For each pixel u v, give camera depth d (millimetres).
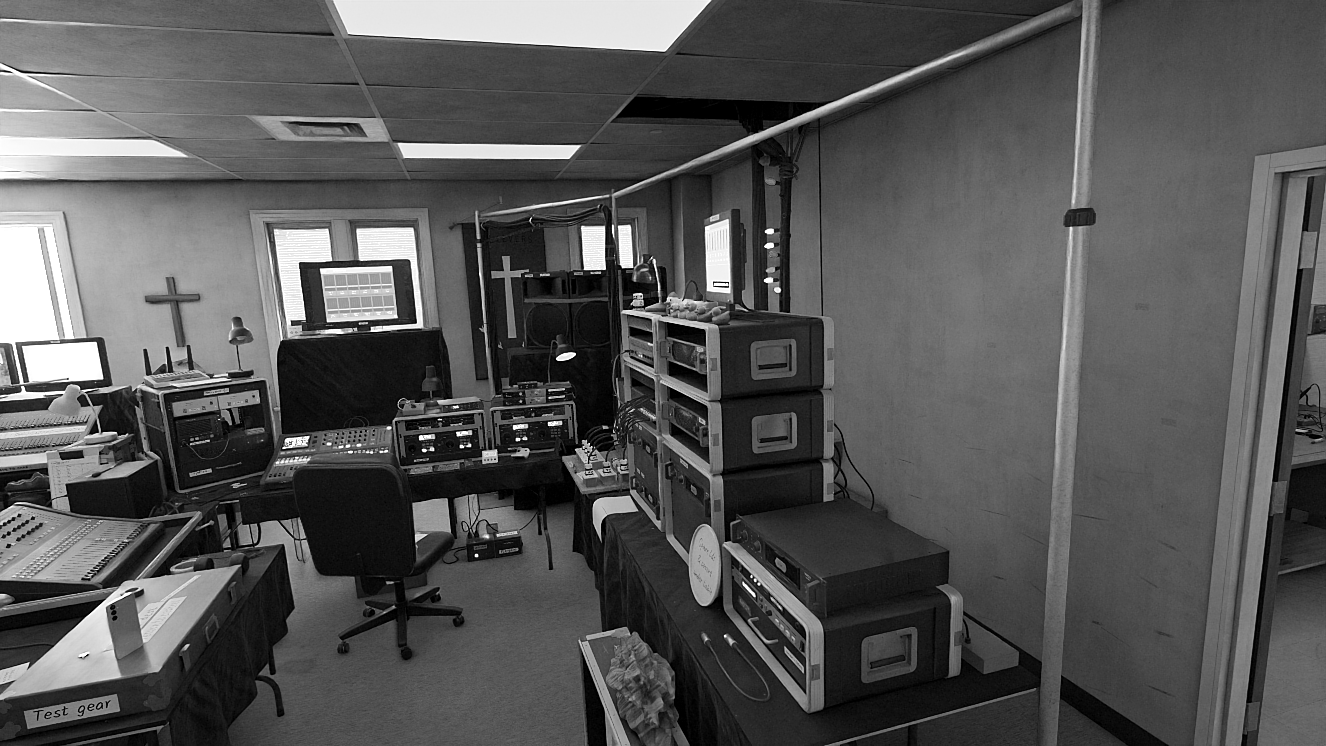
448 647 3376
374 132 3777
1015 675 1669
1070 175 2530
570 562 4315
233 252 5284
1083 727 2611
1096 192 2434
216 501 3514
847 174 3949
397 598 3511
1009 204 2820
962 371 3177
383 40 2353
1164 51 2162
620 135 4138
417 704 2930
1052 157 2599
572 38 2420
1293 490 3489
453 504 4749
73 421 3803
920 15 2335
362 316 4489
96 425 3845
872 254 3782
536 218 4808
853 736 1494
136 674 1751
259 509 3601
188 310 5253
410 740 2702
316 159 4507
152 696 1766
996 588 3091
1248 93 1948
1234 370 2038
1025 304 2786
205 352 5331
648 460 2865
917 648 1609
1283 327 2002
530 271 5929
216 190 5188
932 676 1637
